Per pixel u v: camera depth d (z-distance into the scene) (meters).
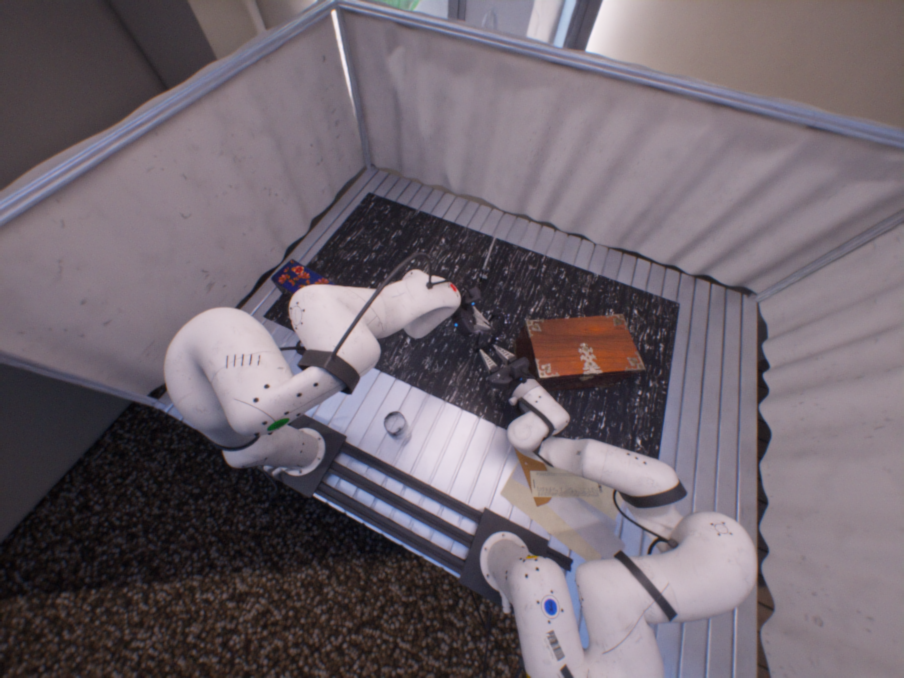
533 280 1.166
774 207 0.918
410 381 0.975
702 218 1.027
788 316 1.039
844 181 0.816
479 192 1.339
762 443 1.753
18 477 1.411
